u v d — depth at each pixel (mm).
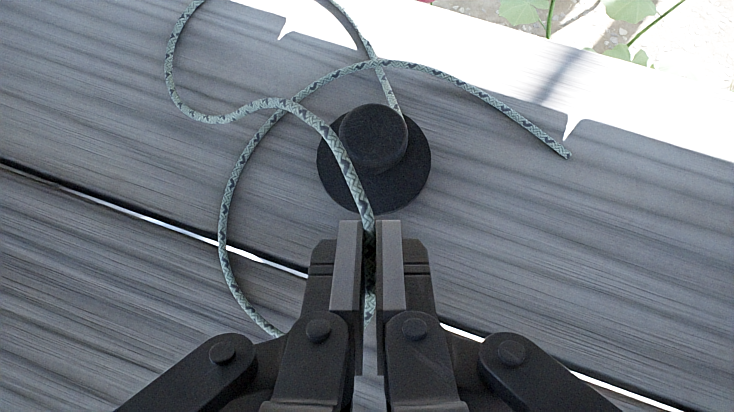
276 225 213
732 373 192
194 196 217
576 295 202
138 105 230
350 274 116
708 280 203
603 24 1180
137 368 196
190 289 204
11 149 225
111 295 204
